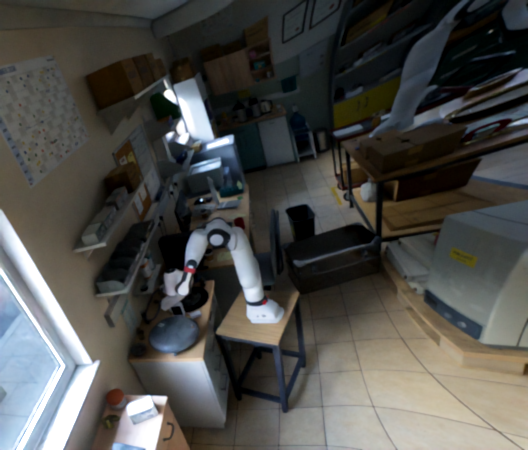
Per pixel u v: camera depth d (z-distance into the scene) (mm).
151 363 2205
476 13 4370
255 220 4513
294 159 5440
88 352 1870
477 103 2872
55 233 1755
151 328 2415
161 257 3138
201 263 2771
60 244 1780
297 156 5396
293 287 3206
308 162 5295
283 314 2064
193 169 4222
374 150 2720
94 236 1774
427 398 1958
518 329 1885
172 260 2857
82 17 2326
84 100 2239
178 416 2465
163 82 4429
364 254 2740
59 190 1841
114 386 2066
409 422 1887
